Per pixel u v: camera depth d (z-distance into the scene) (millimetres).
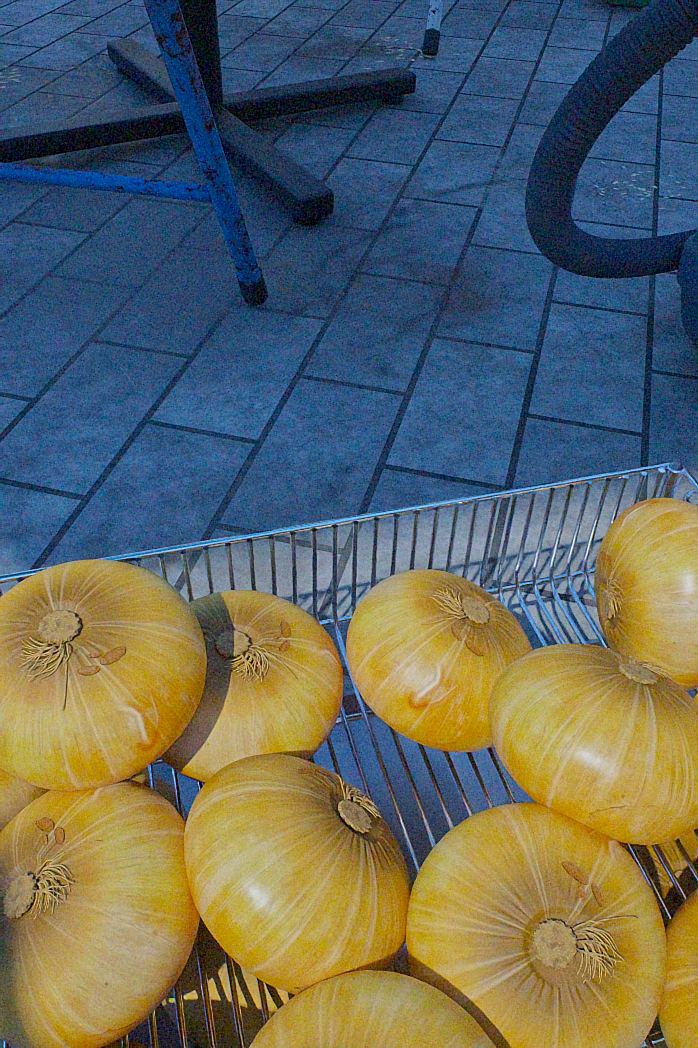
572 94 540
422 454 697
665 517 410
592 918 294
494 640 389
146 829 312
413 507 438
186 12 1066
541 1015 282
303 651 380
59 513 639
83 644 318
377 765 483
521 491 449
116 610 328
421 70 1414
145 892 297
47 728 308
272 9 1667
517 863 304
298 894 289
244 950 291
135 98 1289
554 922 292
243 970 349
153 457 687
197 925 314
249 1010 345
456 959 293
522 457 697
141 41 1498
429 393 759
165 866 306
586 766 310
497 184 1089
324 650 389
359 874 303
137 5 1667
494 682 378
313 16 1637
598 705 319
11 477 666
